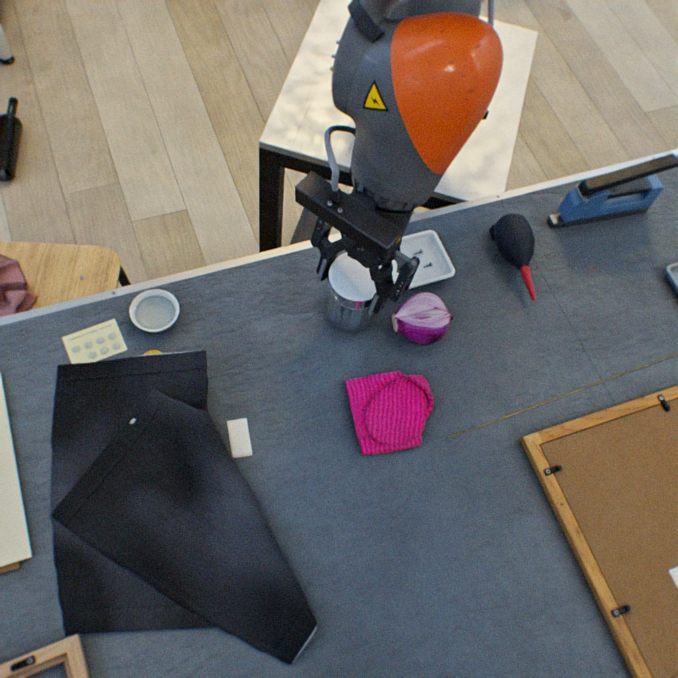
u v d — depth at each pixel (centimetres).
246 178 220.9
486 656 81.6
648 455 93.8
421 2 105.0
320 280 93.1
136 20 246.2
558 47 264.6
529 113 247.5
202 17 250.5
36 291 145.1
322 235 89.3
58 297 145.0
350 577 83.8
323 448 90.6
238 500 84.2
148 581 80.8
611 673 82.3
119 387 90.6
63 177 213.3
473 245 107.7
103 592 79.8
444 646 81.6
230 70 240.7
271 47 247.7
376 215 74.4
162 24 246.8
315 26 132.5
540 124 245.7
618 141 246.3
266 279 100.9
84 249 151.9
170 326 94.2
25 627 77.6
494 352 99.7
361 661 79.9
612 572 86.3
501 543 87.7
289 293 100.3
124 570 81.1
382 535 86.5
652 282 108.3
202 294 98.6
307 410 92.7
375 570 84.5
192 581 81.2
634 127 250.3
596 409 97.5
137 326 95.3
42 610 78.6
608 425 95.1
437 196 119.0
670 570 87.2
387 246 72.7
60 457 86.1
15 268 146.8
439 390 96.1
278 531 85.3
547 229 110.7
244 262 101.8
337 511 87.2
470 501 89.7
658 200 116.0
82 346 93.0
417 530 87.2
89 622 78.2
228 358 94.7
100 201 211.0
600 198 105.6
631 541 88.3
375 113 69.2
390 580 84.2
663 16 279.9
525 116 246.7
